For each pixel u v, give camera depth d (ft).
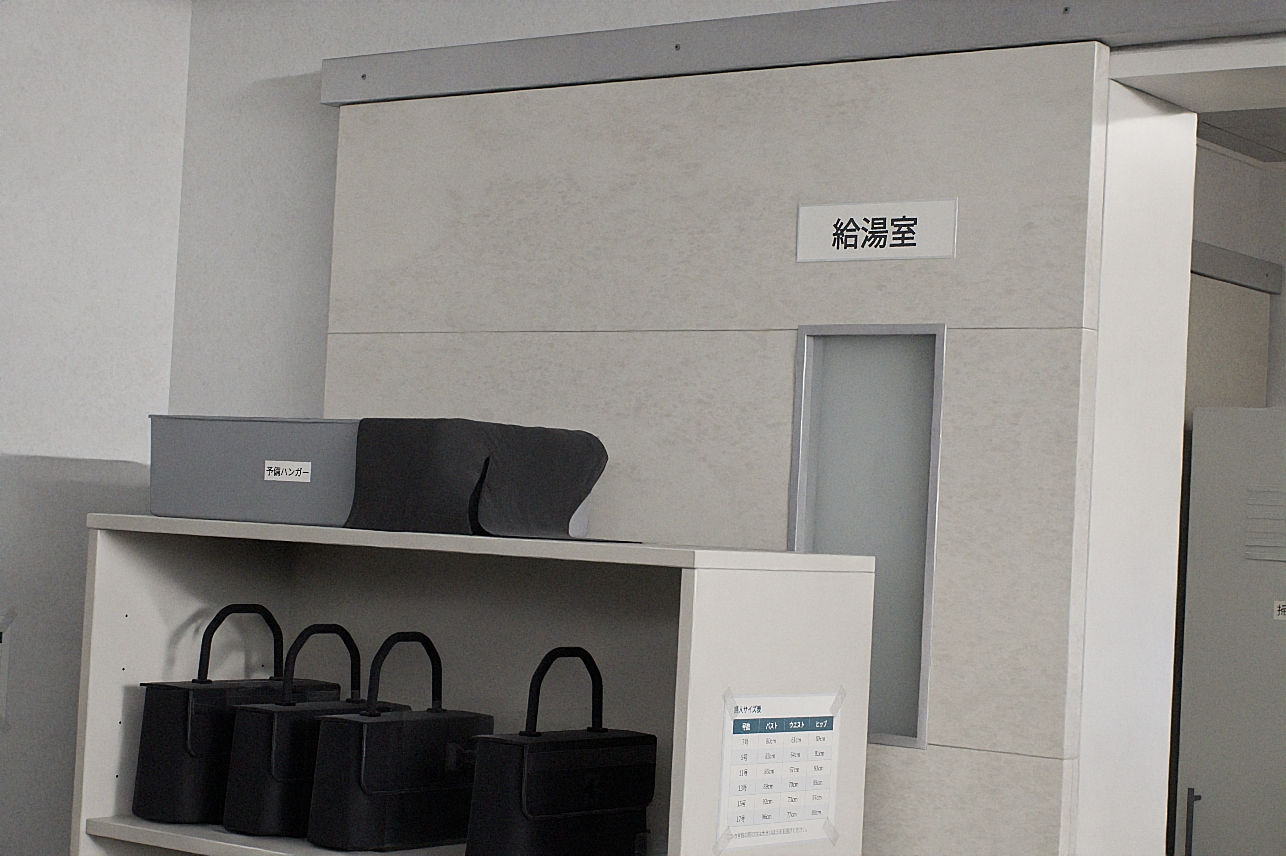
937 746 8.794
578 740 8.742
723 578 8.021
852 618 8.669
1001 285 8.749
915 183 8.993
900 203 9.019
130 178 11.408
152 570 9.907
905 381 9.022
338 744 9.067
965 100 8.886
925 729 8.819
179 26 11.634
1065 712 8.494
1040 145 8.688
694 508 9.513
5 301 10.842
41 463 11.020
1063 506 8.546
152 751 9.595
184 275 11.610
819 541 9.209
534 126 10.130
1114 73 8.681
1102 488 8.699
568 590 9.602
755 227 9.418
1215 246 15.914
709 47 9.555
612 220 9.848
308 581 10.472
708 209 9.560
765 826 8.239
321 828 9.073
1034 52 8.725
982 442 8.757
